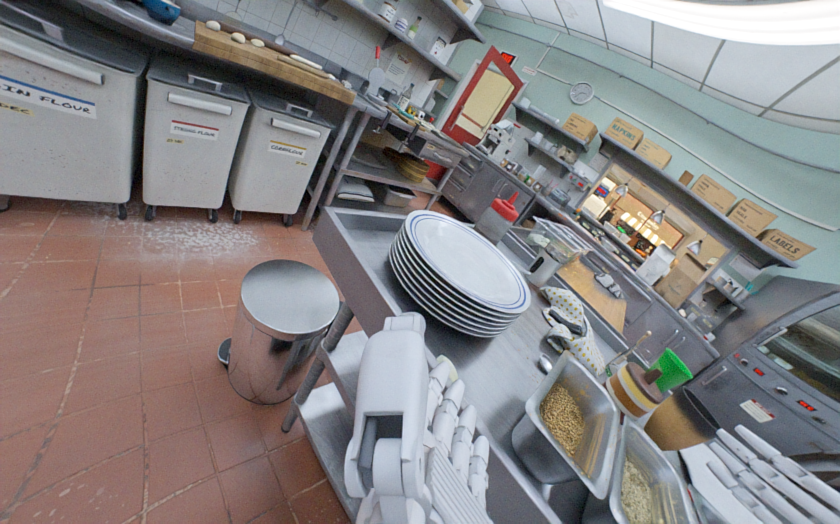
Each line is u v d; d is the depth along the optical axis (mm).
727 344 1832
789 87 1622
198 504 542
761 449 235
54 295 681
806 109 1689
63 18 769
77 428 528
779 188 1907
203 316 957
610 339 637
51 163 740
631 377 382
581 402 326
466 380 306
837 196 1732
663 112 2540
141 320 789
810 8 1239
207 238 1255
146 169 952
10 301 631
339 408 770
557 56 3295
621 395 384
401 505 55
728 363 1708
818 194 1779
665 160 2383
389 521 54
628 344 2288
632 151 2583
